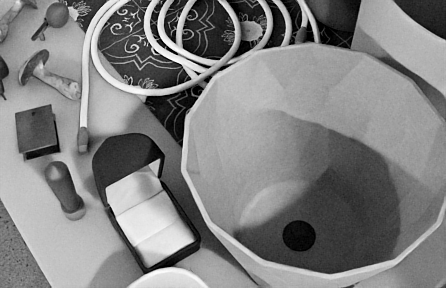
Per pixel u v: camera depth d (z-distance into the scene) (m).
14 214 0.435
